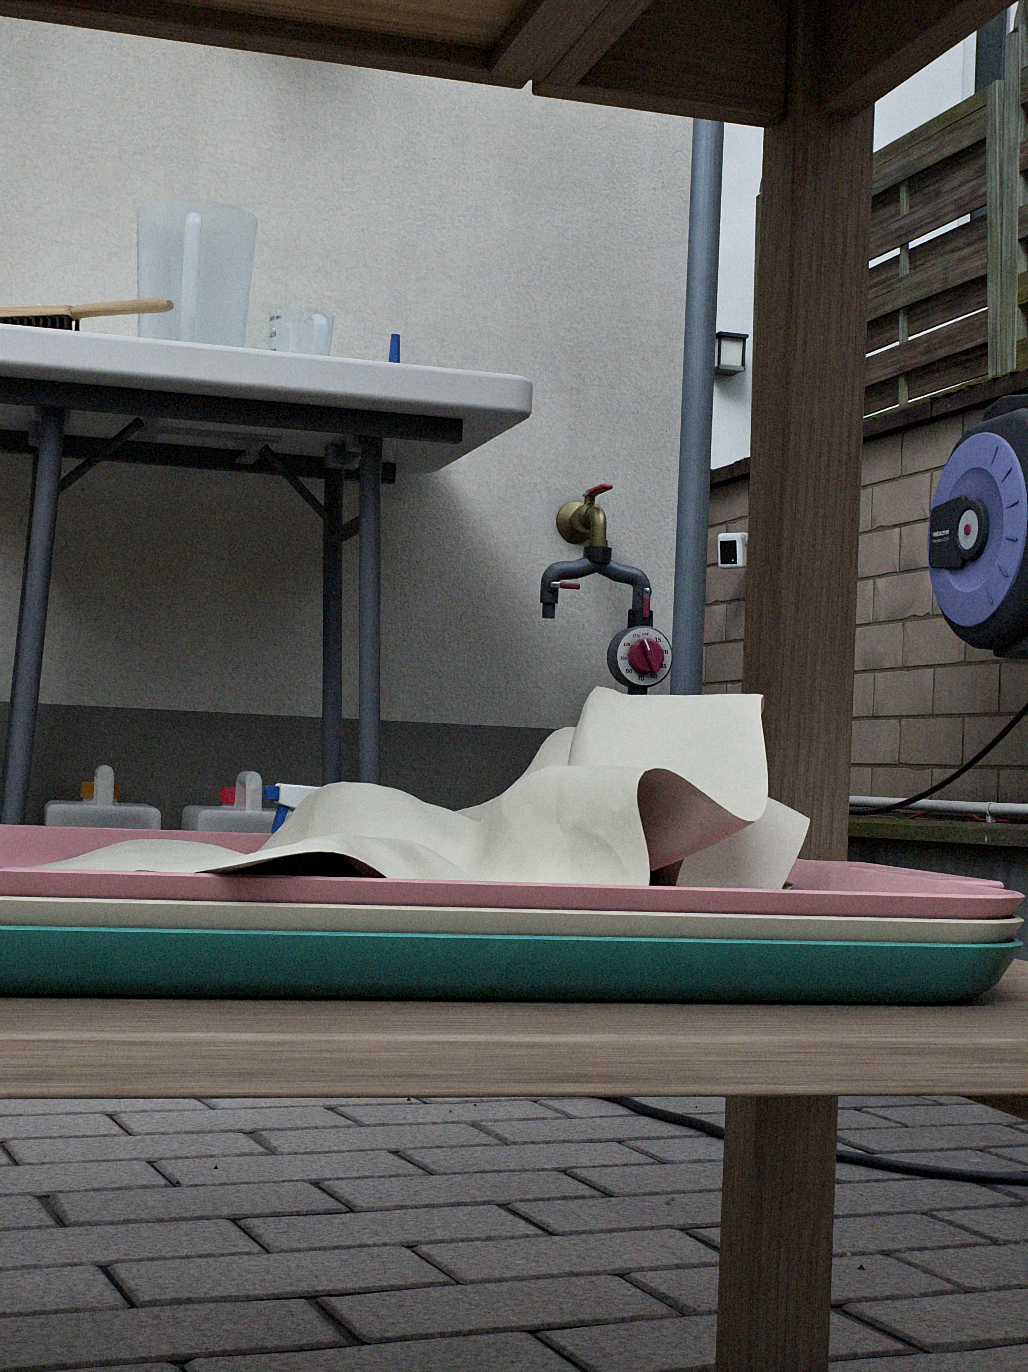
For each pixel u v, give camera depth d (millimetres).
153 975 515
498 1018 513
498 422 2185
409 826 687
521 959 540
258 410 2111
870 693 5802
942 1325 1094
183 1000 521
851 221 921
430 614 2629
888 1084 510
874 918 568
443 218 2649
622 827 589
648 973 552
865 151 924
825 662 912
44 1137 1510
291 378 2061
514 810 654
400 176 2634
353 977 530
